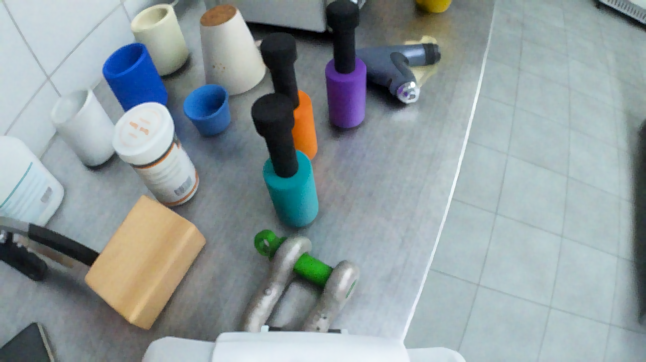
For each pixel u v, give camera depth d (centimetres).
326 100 53.9
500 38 198.6
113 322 38.6
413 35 61.0
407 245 42.7
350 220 44.5
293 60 35.6
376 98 53.8
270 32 62.8
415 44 54.5
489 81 180.4
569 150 157.9
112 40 60.0
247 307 39.7
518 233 139.2
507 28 204.0
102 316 38.9
